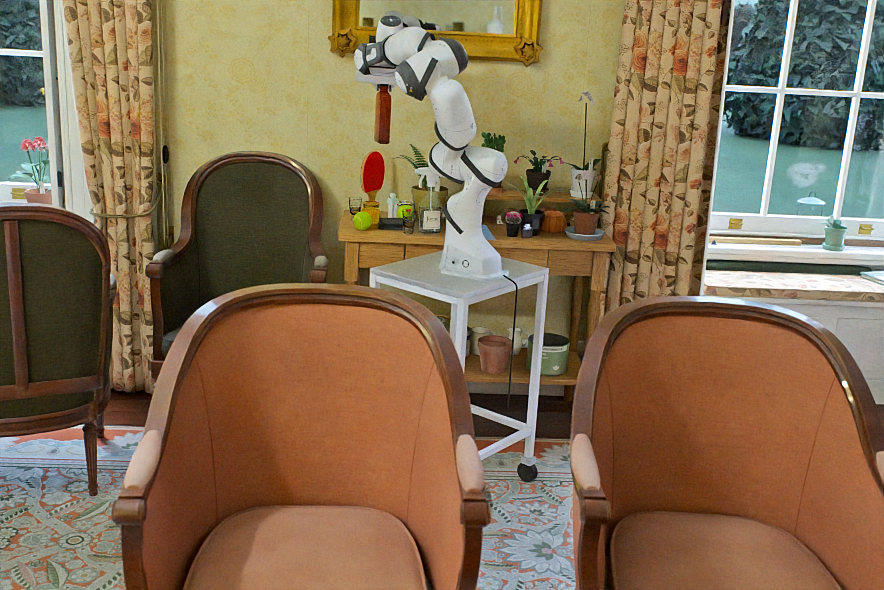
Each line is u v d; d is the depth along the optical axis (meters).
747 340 2.406
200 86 3.806
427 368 2.275
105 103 3.648
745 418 2.410
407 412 2.307
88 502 3.140
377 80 3.434
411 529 2.319
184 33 3.748
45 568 2.777
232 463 2.303
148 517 1.935
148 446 2.021
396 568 2.100
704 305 2.402
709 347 2.414
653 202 3.831
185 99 3.817
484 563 2.919
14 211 2.700
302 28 3.761
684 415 2.419
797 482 2.356
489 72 3.839
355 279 3.619
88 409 3.077
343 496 2.392
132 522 1.833
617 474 2.363
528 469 3.409
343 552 2.129
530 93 3.869
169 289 3.553
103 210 3.770
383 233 3.582
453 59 2.859
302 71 3.807
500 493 3.340
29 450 3.463
